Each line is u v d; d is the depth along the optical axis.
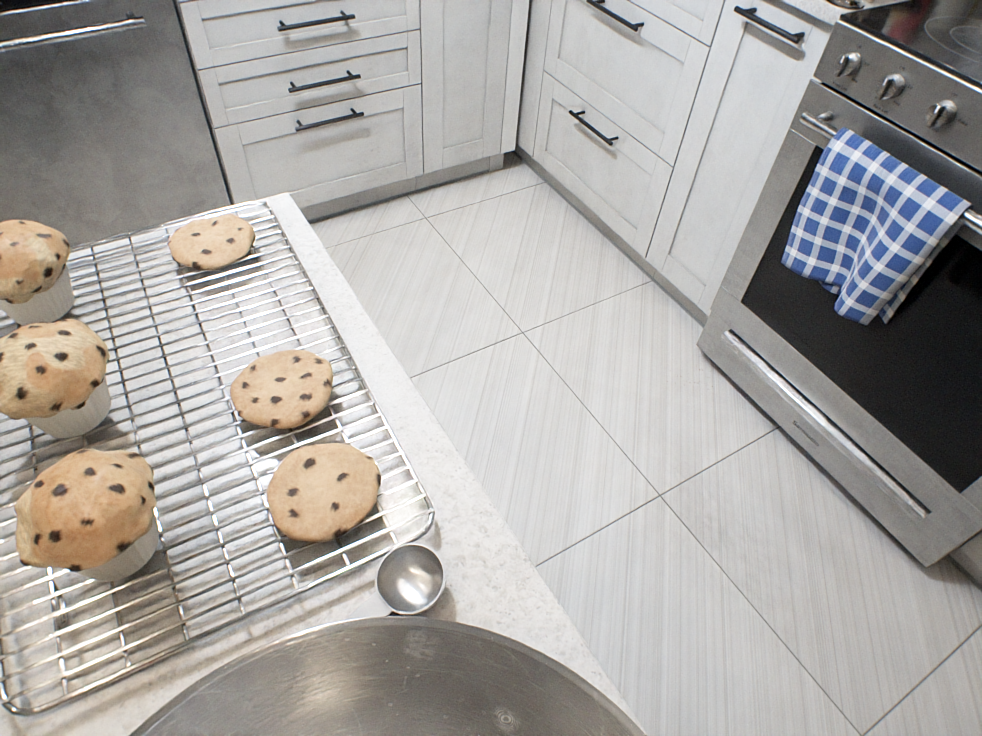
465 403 1.652
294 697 0.284
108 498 0.333
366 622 0.271
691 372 1.768
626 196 1.879
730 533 1.457
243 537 0.399
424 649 0.282
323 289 0.572
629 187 1.853
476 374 1.717
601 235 2.142
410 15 1.717
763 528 1.470
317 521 0.398
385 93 1.839
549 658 0.265
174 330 0.506
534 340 1.810
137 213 1.704
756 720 1.203
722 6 1.362
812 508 1.512
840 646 1.303
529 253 2.058
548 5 1.849
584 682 0.260
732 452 1.603
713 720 1.199
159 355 0.511
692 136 1.568
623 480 1.531
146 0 1.384
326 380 0.468
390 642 0.279
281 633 0.379
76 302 0.543
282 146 1.794
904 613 1.356
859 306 1.171
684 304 1.918
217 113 1.629
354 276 1.936
